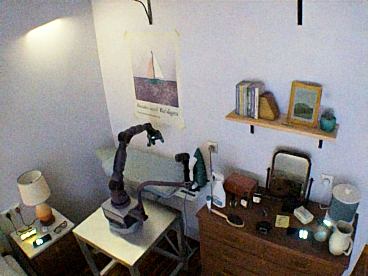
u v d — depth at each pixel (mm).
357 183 1377
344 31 1129
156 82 1969
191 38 1651
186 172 1355
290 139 1537
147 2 1716
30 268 1974
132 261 1464
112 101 2365
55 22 1816
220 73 1637
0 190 1696
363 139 1272
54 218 1918
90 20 2071
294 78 1382
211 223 1536
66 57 1975
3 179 1708
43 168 1992
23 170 1842
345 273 1640
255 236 1371
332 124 1232
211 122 1828
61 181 2159
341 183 1439
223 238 1494
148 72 1975
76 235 1701
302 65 1327
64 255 1857
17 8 1539
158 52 1845
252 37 1425
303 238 1299
